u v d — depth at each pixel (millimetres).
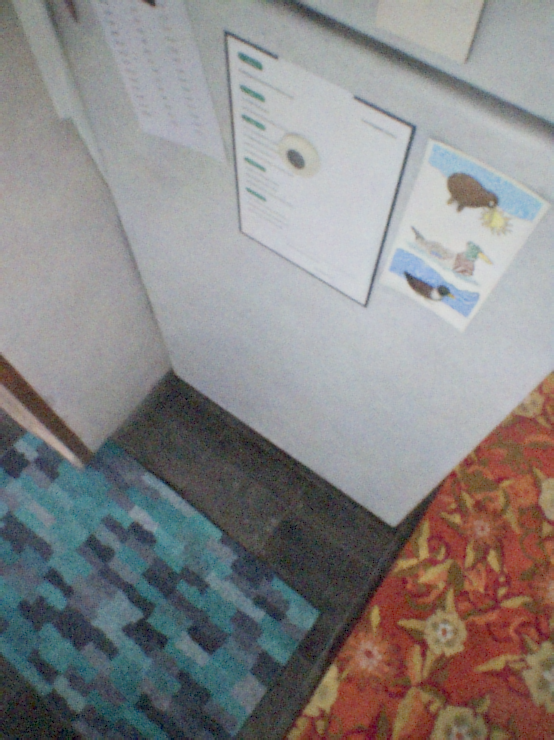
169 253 1026
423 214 575
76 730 1323
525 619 1428
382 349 825
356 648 1398
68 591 1446
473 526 1520
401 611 1433
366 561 1489
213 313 1113
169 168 806
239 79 588
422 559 1485
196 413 1651
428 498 1558
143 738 1318
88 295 1173
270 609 1433
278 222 741
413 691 1361
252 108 609
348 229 665
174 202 872
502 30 398
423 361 783
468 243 568
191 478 1574
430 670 1380
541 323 590
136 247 1098
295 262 789
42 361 1167
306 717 1337
